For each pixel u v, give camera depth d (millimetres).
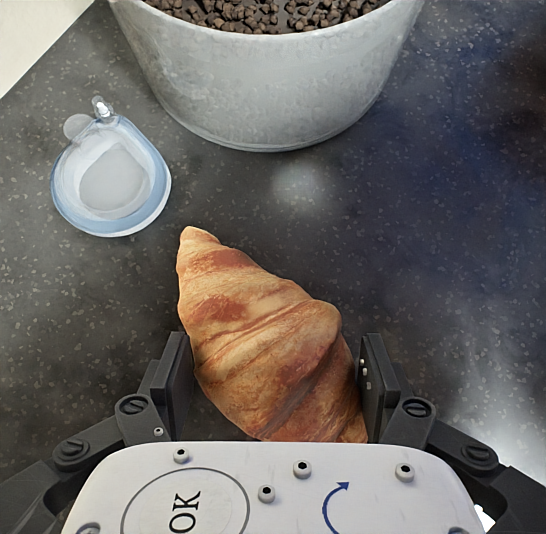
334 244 272
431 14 306
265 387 175
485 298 265
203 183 280
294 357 177
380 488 117
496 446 248
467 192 279
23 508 130
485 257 271
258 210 276
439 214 276
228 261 204
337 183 280
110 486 119
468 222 275
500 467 145
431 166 283
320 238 273
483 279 268
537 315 263
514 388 255
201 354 195
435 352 259
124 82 294
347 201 278
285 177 281
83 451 146
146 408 156
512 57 299
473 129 288
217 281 197
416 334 261
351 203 277
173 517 108
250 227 274
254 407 177
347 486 117
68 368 256
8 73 290
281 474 121
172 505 112
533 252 271
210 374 186
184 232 217
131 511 111
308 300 200
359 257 270
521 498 133
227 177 281
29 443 247
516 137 287
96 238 272
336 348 191
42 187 279
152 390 163
